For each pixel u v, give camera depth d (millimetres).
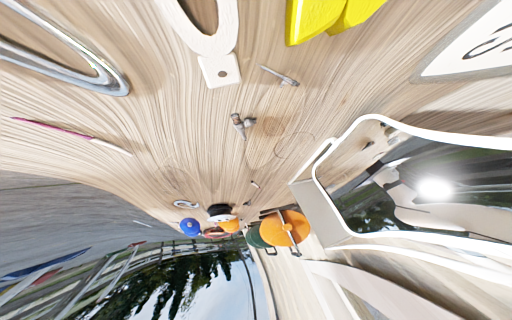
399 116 224
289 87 130
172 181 223
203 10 71
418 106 212
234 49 84
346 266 409
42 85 85
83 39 73
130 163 156
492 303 245
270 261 1167
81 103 91
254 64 98
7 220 1359
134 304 23155
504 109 181
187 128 145
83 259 4362
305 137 215
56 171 139
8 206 1186
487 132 184
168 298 25575
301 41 79
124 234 3192
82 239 2519
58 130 102
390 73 137
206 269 30013
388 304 337
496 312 242
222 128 160
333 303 532
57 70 77
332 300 537
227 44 70
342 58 108
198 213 403
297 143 223
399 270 309
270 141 203
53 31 69
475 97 190
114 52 76
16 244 1874
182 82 96
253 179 292
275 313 1166
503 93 182
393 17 101
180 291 25569
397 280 321
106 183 174
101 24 71
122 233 3045
